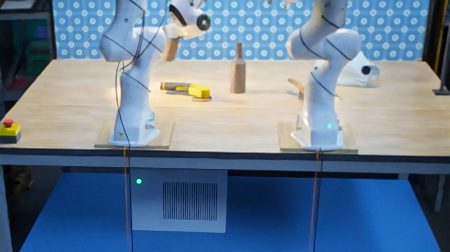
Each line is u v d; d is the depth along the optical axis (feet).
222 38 12.581
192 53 12.754
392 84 11.306
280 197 12.671
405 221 11.790
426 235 11.369
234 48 12.636
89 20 12.690
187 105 10.664
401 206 12.260
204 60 12.753
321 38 8.526
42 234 11.696
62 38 12.884
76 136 9.668
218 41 12.612
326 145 8.975
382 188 12.890
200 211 11.472
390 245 11.123
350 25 12.254
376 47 12.370
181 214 11.532
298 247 11.137
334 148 8.943
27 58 19.483
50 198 12.855
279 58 12.630
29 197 14.798
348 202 12.439
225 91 11.198
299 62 12.501
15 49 23.891
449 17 16.512
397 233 11.447
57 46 12.959
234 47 12.628
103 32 12.758
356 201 12.465
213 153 9.124
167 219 11.601
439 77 16.439
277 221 11.895
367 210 12.161
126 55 8.950
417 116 10.028
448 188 14.701
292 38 8.771
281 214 12.108
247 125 9.878
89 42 12.864
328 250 11.036
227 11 12.368
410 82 11.373
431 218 13.592
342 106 10.463
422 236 11.344
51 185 15.283
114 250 11.190
